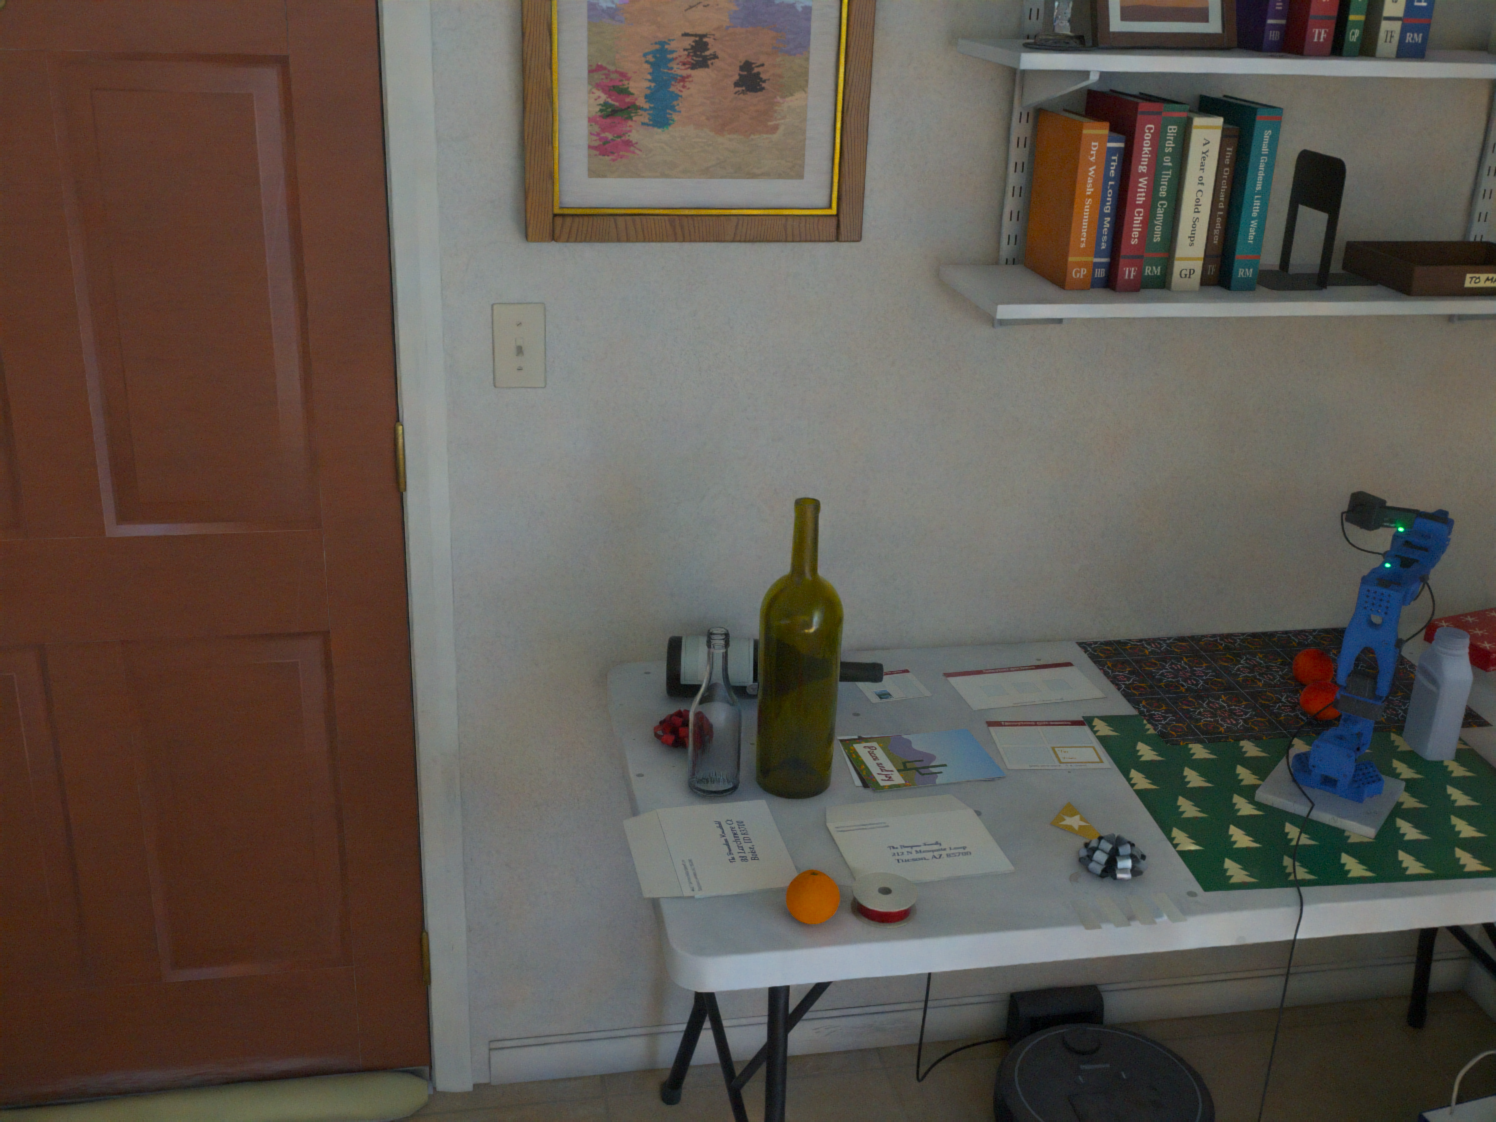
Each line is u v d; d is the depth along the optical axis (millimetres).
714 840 1813
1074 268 1977
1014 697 2185
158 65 1876
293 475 2087
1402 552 2016
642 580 2228
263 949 2345
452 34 1912
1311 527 2402
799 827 1852
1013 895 1737
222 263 1966
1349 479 2383
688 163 2008
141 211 1925
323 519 2110
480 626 2209
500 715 2266
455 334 2049
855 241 2073
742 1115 2072
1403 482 2402
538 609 2215
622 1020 2507
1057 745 2060
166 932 2311
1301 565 2424
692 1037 2405
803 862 1783
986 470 2264
